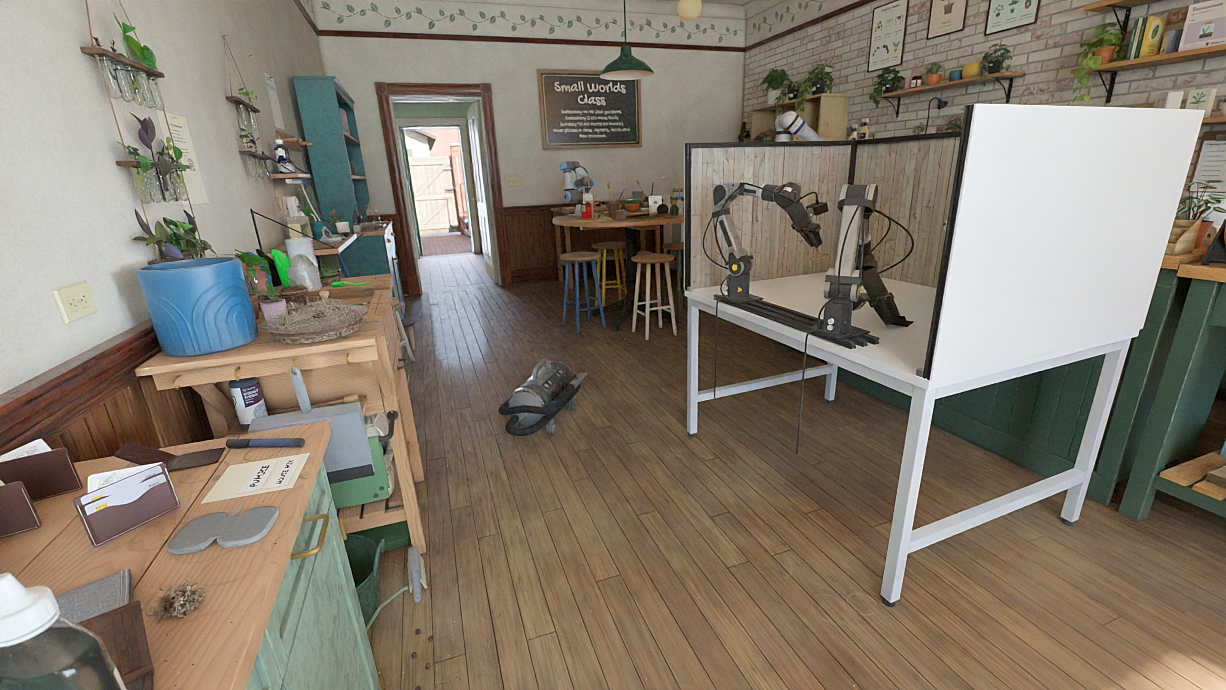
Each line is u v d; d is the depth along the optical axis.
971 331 1.255
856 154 2.446
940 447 2.339
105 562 0.629
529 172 6.001
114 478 0.668
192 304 1.183
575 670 1.354
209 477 0.811
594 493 2.110
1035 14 3.458
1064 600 1.499
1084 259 1.349
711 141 6.653
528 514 1.994
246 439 0.896
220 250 1.878
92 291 1.132
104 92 1.286
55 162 1.072
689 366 2.416
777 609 1.516
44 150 1.044
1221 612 1.429
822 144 2.359
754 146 2.232
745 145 2.214
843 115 5.017
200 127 1.858
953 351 1.251
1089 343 1.485
